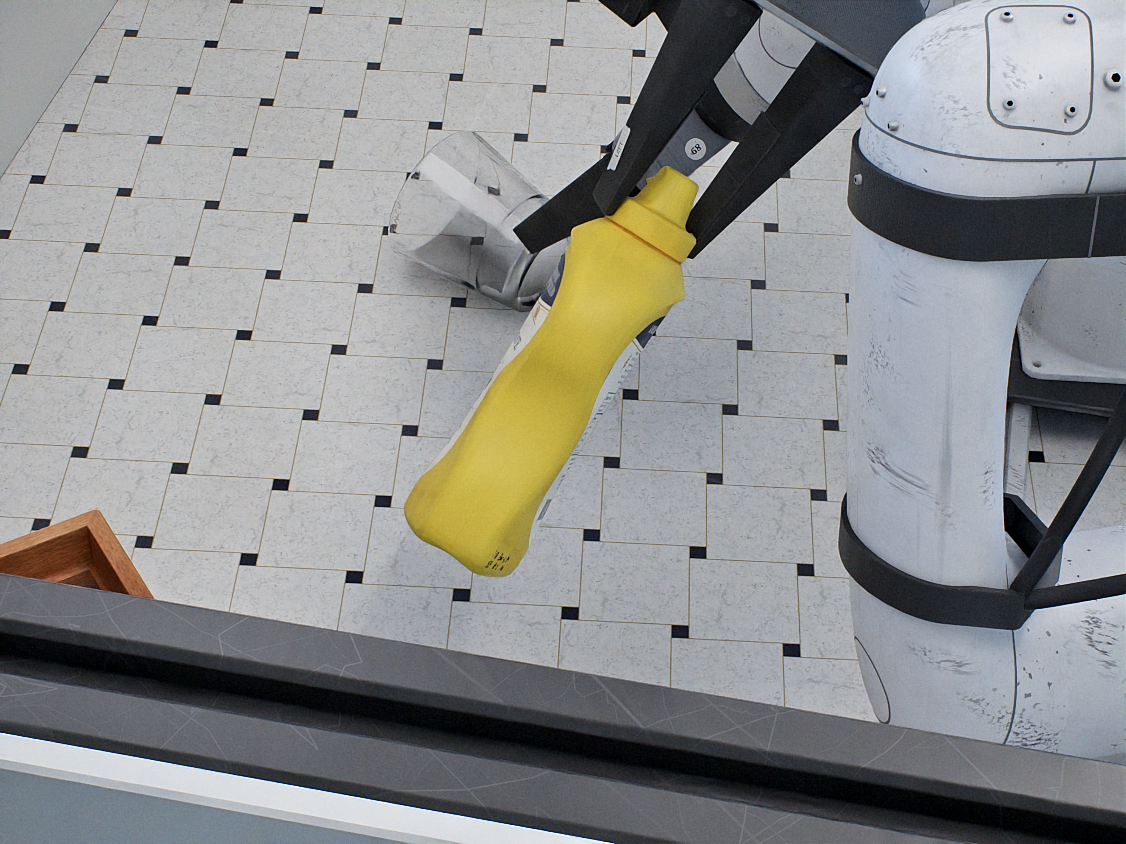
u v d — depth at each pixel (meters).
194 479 1.249
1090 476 0.710
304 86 1.534
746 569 1.207
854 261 0.722
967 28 0.678
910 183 0.681
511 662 0.331
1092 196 0.675
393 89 1.534
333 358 1.327
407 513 0.963
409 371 1.320
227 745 0.318
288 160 1.471
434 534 0.941
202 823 0.314
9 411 1.286
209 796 0.311
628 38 1.587
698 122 1.166
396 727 0.330
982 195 0.671
